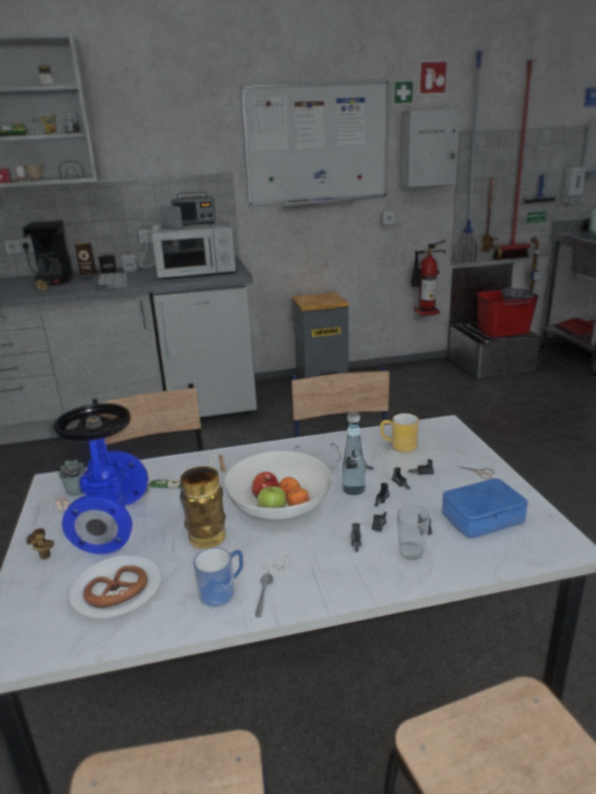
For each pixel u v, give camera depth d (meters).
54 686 1.999
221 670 2.030
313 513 1.585
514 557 1.392
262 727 1.829
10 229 3.630
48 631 1.243
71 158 3.531
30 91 3.189
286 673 2.007
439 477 1.720
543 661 2.007
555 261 4.465
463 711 1.348
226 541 1.492
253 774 1.236
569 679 1.939
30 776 1.280
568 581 1.425
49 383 3.478
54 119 3.232
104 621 1.262
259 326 4.231
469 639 2.106
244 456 1.880
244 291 3.503
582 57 3.980
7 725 1.211
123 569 1.385
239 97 3.626
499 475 1.716
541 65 3.942
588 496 2.869
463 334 4.344
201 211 3.566
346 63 3.681
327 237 4.085
